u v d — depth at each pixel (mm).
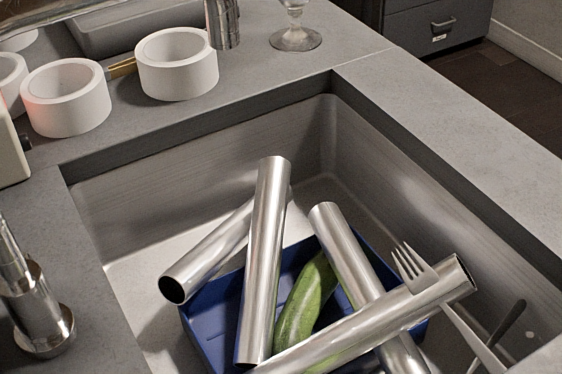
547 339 588
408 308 549
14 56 746
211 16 391
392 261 770
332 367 580
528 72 2419
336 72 773
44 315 454
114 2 348
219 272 767
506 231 588
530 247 564
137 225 771
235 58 809
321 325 699
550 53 2340
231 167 796
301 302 675
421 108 709
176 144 727
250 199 790
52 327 467
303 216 836
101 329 495
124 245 780
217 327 702
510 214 575
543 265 556
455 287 536
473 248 649
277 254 686
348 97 770
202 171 774
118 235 765
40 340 467
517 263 590
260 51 820
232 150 779
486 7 2429
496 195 595
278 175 726
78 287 529
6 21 320
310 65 788
